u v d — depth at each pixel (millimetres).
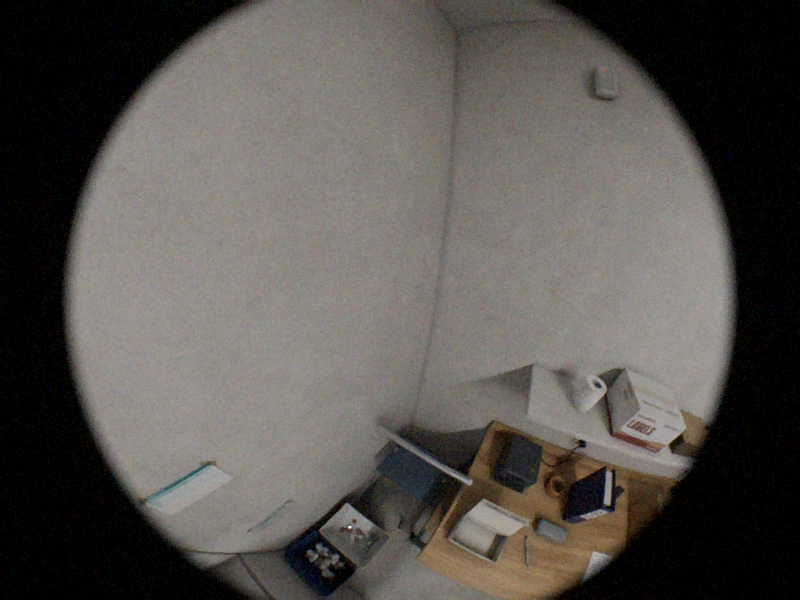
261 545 262
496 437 774
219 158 124
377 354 551
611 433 279
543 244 474
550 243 459
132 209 64
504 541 300
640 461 284
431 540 366
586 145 277
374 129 277
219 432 194
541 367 583
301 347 319
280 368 289
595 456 467
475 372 794
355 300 406
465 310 729
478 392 819
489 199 528
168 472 97
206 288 163
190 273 142
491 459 668
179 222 115
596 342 433
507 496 490
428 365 963
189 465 136
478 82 358
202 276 156
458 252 666
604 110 188
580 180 333
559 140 320
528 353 612
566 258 441
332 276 334
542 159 377
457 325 775
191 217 125
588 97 197
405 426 1181
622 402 300
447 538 362
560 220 416
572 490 403
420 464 793
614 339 387
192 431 152
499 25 185
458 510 471
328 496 592
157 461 87
